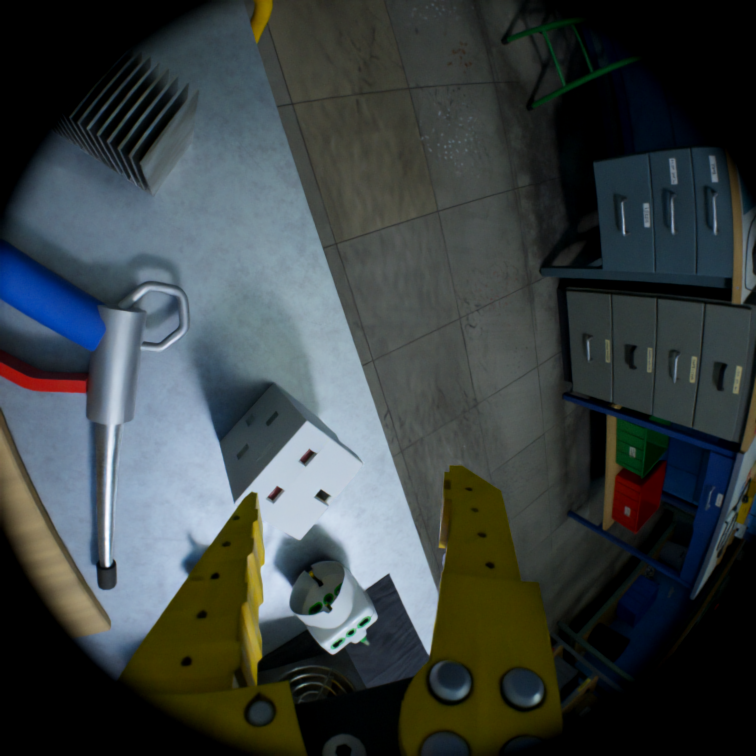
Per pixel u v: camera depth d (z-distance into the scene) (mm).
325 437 166
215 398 202
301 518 170
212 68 160
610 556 2844
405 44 1020
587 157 1543
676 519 3205
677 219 954
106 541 175
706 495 1311
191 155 167
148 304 175
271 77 873
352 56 956
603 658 2269
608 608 2748
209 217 179
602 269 1281
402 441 1385
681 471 1965
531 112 1323
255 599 81
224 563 75
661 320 1219
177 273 178
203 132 167
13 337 146
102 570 175
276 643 264
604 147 1590
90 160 146
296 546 252
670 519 3578
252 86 172
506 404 1636
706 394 1170
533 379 1693
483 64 1170
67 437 168
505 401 1628
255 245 194
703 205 872
